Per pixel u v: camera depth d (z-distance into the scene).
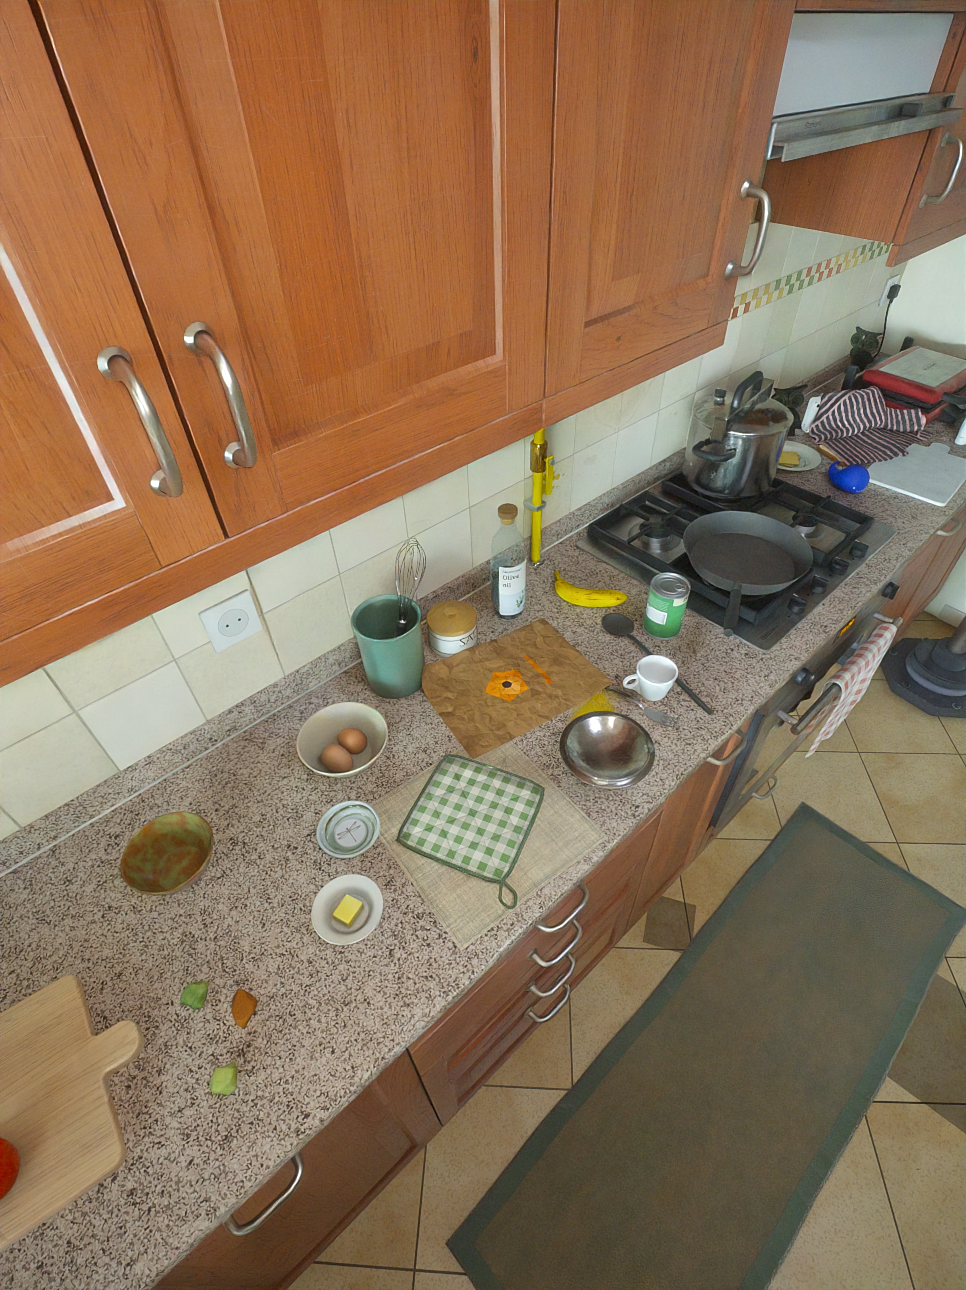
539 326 0.708
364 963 0.854
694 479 1.553
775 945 1.708
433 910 0.902
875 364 1.972
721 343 0.979
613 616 1.314
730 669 1.211
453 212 0.569
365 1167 1.104
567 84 0.576
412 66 0.482
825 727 1.485
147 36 0.373
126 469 0.494
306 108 0.450
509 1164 1.396
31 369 0.426
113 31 0.362
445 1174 1.390
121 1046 0.773
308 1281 1.270
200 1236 0.666
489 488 1.276
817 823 1.959
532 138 0.582
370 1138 1.027
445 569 1.312
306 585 1.089
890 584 1.480
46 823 0.965
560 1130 1.437
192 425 0.511
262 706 1.145
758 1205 1.330
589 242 0.695
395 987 0.832
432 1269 1.279
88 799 0.994
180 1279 0.798
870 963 1.666
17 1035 0.784
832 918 1.753
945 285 2.049
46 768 0.933
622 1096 1.479
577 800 1.021
